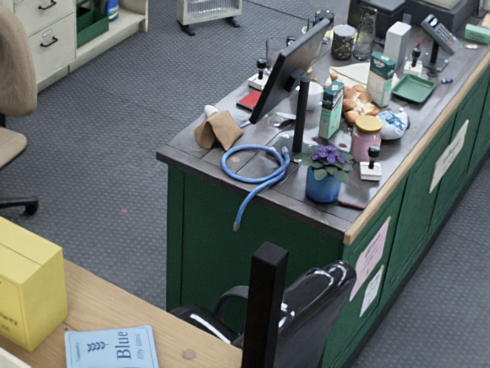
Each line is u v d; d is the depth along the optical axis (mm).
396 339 3418
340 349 3035
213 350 1360
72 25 4666
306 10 5796
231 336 2650
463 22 3728
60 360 1314
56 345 1339
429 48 3489
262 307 1231
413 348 3383
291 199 2609
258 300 1228
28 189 4025
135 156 4303
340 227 2518
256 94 3057
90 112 4598
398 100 3128
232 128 2811
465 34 3587
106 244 3757
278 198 2608
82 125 4493
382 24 3484
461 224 4050
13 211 3885
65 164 4206
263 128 2910
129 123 4538
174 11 5652
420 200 3321
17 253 1286
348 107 2957
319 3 5905
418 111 3077
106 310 1412
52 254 1291
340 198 2630
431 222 3671
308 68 3090
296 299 2027
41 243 1309
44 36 4482
